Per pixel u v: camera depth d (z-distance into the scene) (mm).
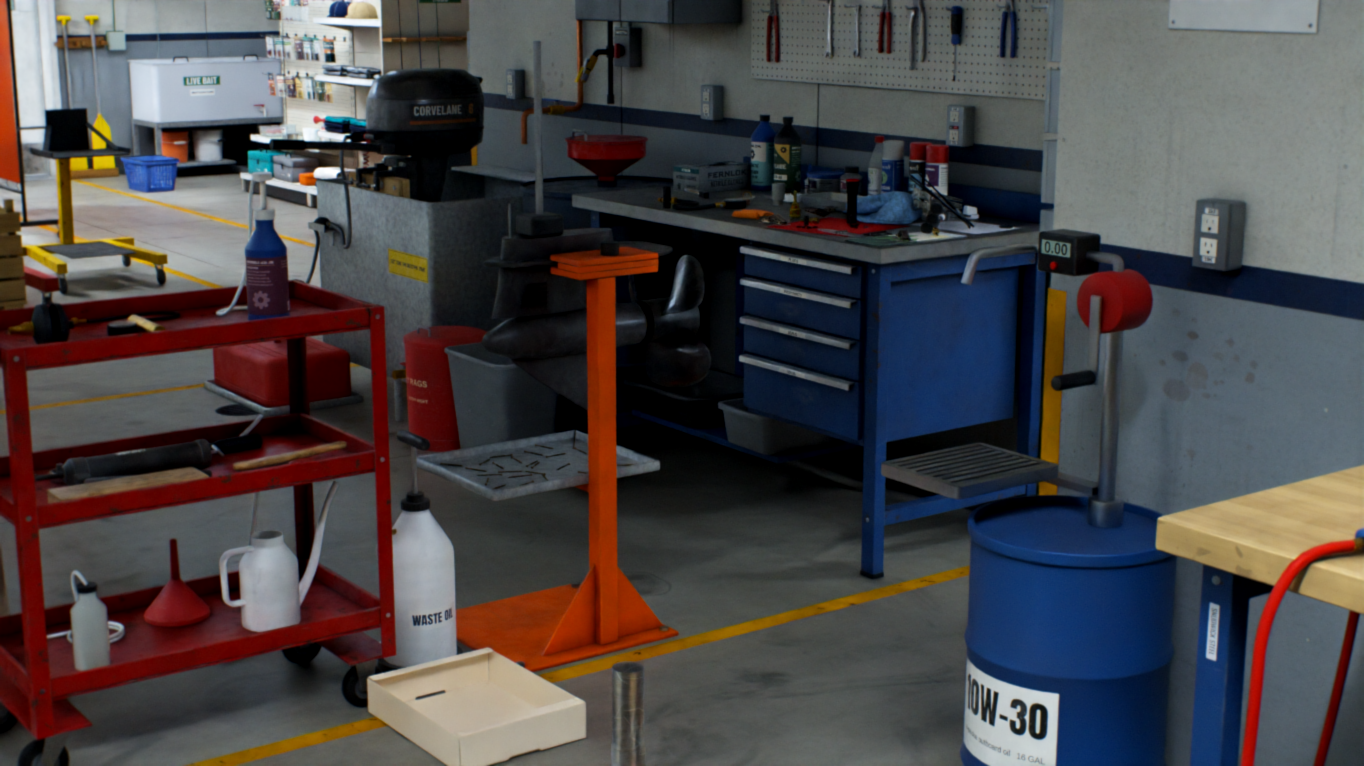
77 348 3515
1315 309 3037
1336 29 2940
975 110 5339
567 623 4377
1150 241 3297
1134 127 3294
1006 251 3225
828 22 5776
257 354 6825
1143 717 3108
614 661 4351
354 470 3911
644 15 6085
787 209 5462
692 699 4126
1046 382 3543
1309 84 2992
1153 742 3143
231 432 4175
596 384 4290
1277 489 2512
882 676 4261
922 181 5374
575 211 6093
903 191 5588
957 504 5089
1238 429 3194
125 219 12085
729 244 6373
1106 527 3201
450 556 4236
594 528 4378
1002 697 3129
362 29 12493
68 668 3764
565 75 7078
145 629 3987
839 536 5317
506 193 7443
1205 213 3137
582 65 6705
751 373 5234
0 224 8486
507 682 4156
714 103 6277
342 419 6699
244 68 14623
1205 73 3155
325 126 12730
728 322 6434
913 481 3218
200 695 4146
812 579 4941
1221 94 3134
